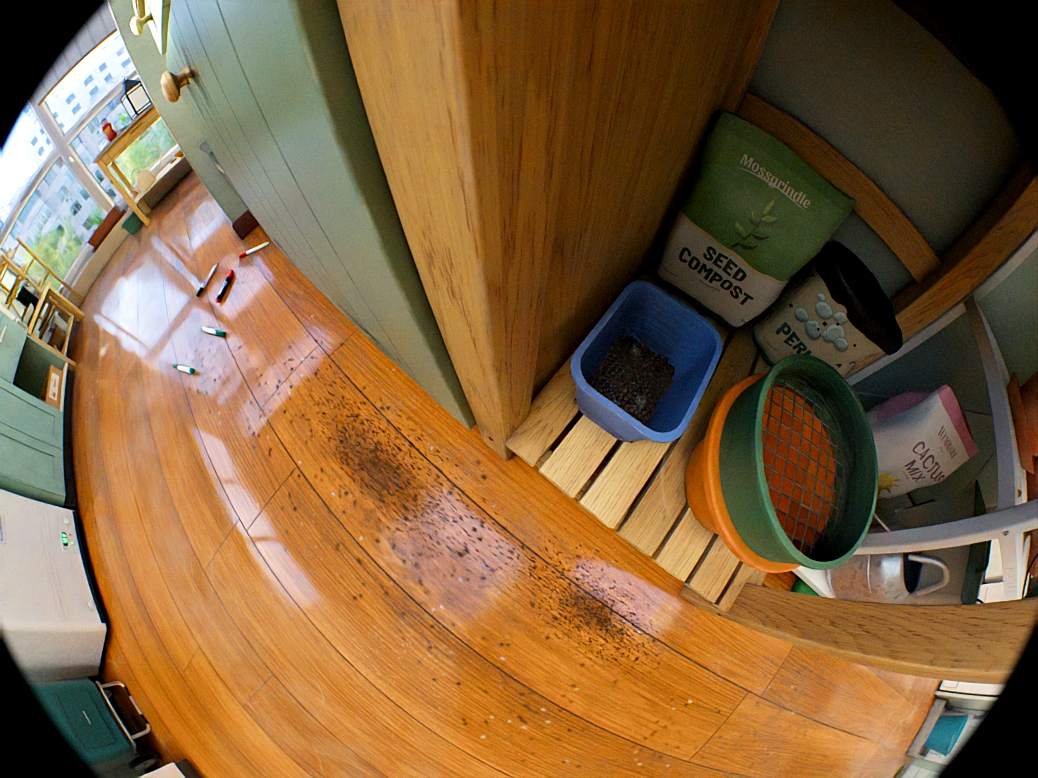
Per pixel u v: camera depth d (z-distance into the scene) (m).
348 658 0.397
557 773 0.309
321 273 0.338
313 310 0.656
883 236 0.218
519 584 0.463
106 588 0.311
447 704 0.375
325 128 0.073
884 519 0.380
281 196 0.189
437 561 0.475
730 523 0.241
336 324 0.640
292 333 0.634
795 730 0.267
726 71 0.185
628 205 0.246
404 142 0.077
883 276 0.274
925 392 0.219
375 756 0.309
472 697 0.383
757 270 0.335
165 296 0.724
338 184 0.104
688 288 0.452
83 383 0.590
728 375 0.434
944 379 0.230
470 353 0.203
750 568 0.329
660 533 0.354
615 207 0.225
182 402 0.567
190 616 0.370
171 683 0.262
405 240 0.139
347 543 0.478
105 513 0.413
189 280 0.740
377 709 0.359
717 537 0.350
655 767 0.297
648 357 0.427
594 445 0.396
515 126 0.072
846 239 0.300
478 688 0.390
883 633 0.088
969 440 0.143
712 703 0.351
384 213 0.118
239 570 0.436
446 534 0.492
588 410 0.376
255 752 0.245
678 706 0.358
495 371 0.202
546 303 0.247
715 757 0.285
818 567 0.164
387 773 0.291
